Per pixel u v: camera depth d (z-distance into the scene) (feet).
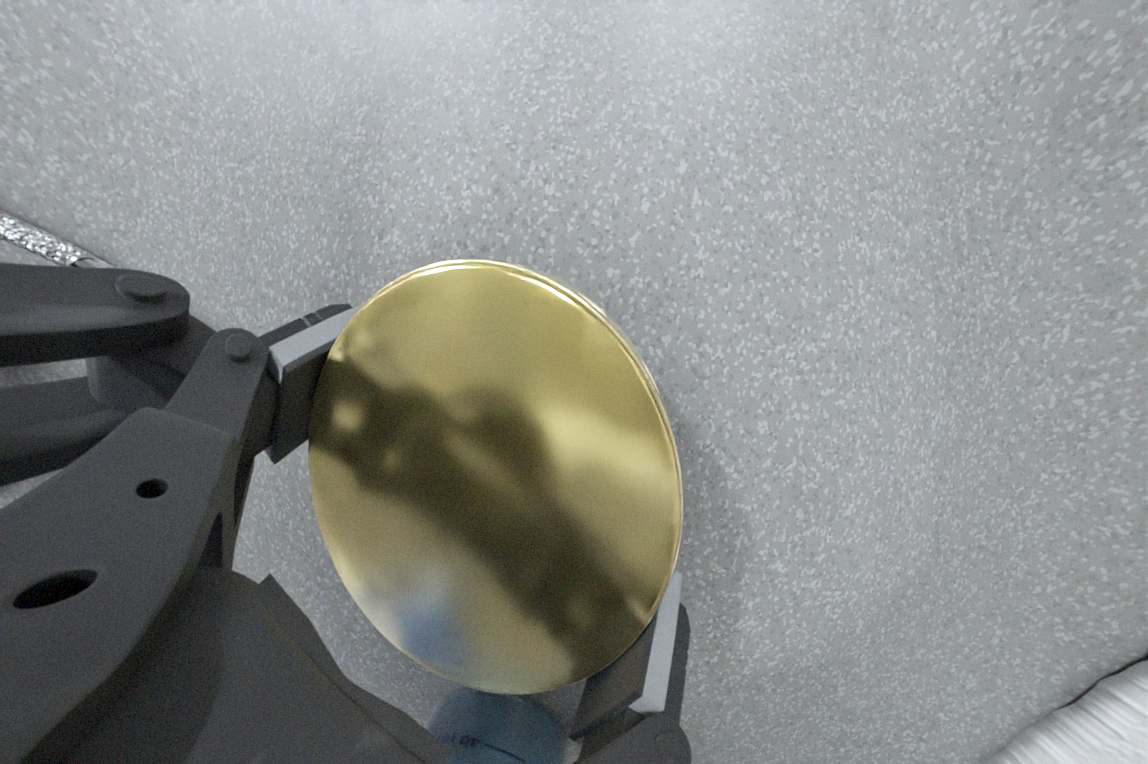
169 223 0.364
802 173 0.313
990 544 0.351
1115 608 0.352
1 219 0.360
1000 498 0.341
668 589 0.307
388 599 0.276
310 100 0.331
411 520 0.259
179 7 0.326
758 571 0.374
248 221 0.357
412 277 0.241
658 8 0.299
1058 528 0.342
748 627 0.385
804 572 0.371
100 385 0.188
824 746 0.410
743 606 0.381
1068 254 0.299
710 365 0.347
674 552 0.256
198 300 0.377
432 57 0.319
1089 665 0.365
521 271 0.239
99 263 0.364
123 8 0.331
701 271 0.335
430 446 0.250
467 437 0.247
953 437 0.336
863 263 0.320
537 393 0.242
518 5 0.306
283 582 0.428
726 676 0.396
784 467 0.356
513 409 0.243
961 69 0.281
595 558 0.256
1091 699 0.366
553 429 0.244
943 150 0.293
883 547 0.361
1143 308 0.304
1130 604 0.350
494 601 0.265
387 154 0.337
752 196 0.321
